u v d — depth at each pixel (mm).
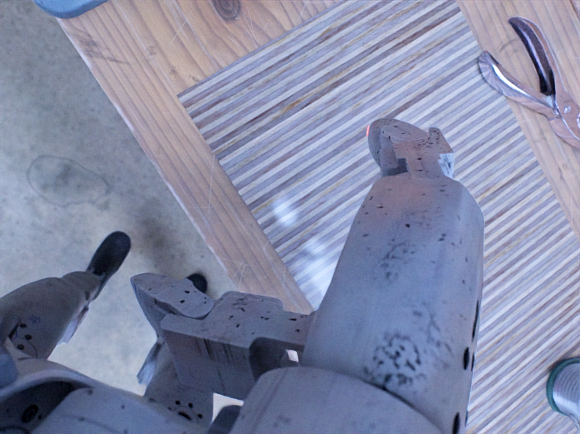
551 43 365
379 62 329
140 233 1154
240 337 130
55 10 268
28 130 1085
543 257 369
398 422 82
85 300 797
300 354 125
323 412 82
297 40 314
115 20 288
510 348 365
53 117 1097
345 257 121
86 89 1112
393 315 103
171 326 140
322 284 325
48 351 526
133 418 92
